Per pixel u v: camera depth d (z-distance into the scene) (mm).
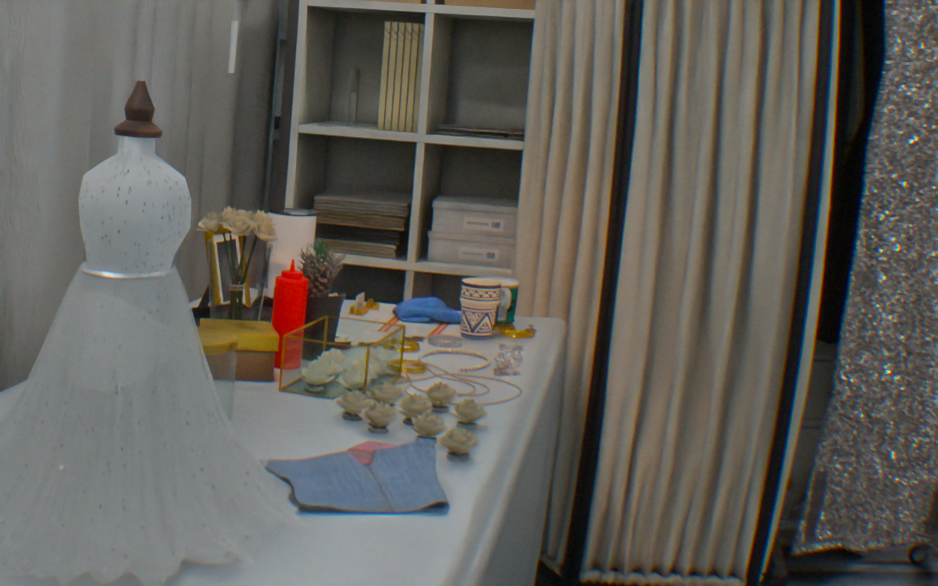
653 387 2736
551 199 2998
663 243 2763
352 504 1509
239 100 3902
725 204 2677
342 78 3984
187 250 3317
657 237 2715
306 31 3658
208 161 3569
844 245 2847
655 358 2747
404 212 3579
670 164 2757
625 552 2687
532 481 2152
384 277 3907
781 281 2599
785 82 2659
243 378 2108
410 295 3511
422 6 3544
